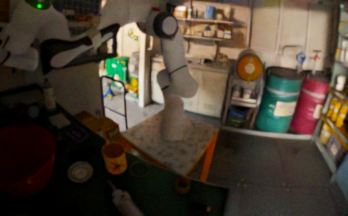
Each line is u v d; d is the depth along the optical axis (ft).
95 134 1.918
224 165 4.233
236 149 5.057
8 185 0.411
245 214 2.276
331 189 2.198
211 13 8.093
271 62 7.883
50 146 1.140
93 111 4.693
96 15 4.249
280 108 5.653
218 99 7.074
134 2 1.663
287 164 3.839
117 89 9.673
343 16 4.307
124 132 2.377
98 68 4.966
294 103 5.570
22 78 2.437
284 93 5.592
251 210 2.368
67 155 1.336
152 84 8.350
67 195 0.816
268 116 5.982
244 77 6.474
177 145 2.237
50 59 0.968
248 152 4.820
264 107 6.306
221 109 7.776
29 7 0.815
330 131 3.914
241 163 4.268
